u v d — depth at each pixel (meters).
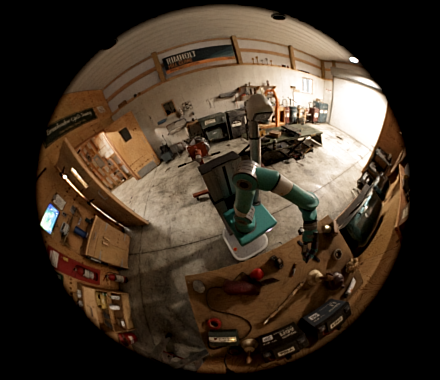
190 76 1.965
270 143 1.763
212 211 1.750
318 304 0.189
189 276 0.446
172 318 0.684
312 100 2.991
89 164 2.222
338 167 1.666
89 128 1.069
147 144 2.802
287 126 1.873
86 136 1.024
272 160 2.097
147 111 2.306
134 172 2.874
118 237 1.337
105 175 3.142
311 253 0.289
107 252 0.953
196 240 1.472
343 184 1.380
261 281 0.350
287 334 0.113
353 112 1.702
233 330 0.209
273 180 0.301
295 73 2.082
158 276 1.142
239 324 0.239
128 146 2.379
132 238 1.664
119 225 1.766
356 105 1.350
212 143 3.445
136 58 0.852
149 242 1.560
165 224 1.760
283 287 0.323
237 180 0.335
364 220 0.308
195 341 0.428
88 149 1.934
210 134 3.109
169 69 1.603
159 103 2.282
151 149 2.978
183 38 0.843
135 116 2.242
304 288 0.281
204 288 0.380
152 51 0.908
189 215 1.790
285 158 2.144
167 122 2.803
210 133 3.086
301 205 0.319
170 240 1.536
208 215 1.716
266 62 1.932
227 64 1.948
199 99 2.582
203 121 2.676
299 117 3.299
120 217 1.561
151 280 1.094
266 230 0.657
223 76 2.170
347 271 0.201
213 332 0.203
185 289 1.003
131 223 1.759
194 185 2.257
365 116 1.203
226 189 0.663
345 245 0.314
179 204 2.002
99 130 1.429
